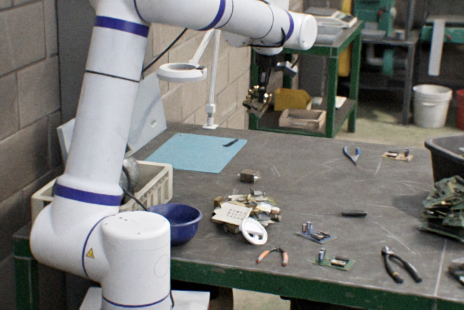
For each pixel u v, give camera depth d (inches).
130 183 108.51
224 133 141.10
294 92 252.44
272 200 109.65
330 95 225.71
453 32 269.87
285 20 99.52
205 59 193.58
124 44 86.30
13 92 118.00
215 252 99.44
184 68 130.03
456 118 281.72
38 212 101.26
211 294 119.06
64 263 86.81
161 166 112.13
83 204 86.08
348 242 102.95
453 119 280.59
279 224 107.32
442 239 104.57
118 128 87.09
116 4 86.09
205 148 133.54
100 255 83.96
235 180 121.18
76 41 126.95
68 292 139.24
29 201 125.28
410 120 278.43
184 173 123.28
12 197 120.88
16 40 117.33
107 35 86.25
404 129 269.23
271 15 96.91
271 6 98.30
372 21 272.70
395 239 104.14
